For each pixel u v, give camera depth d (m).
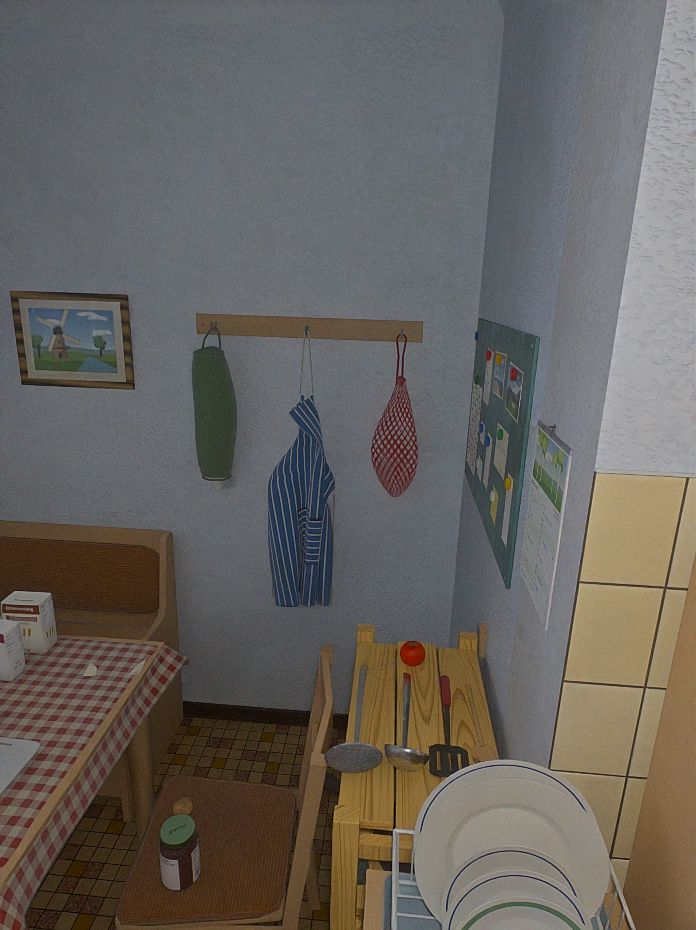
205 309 2.030
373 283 1.962
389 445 2.113
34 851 1.114
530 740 1.007
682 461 0.750
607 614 0.809
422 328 1.976
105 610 2.290
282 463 2.109
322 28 1.768
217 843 1.431
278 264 1.969
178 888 1.305
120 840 1.940
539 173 1.166
